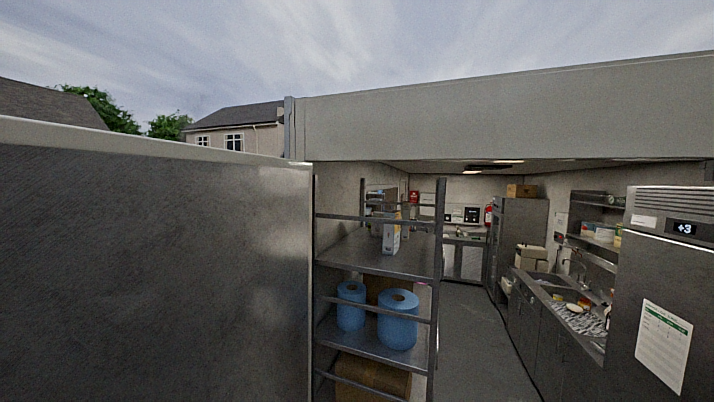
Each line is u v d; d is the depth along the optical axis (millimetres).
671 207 913
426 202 4607
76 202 284
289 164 685
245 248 542
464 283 4271
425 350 952
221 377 498
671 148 505
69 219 279
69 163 276
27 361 254
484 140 635
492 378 2208
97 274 305
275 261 645
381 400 974
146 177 351
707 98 479
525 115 597
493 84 616
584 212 2208
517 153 610
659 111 507
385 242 1062
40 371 263
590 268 2264
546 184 3280
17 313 246
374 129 743
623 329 1104
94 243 301
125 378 339
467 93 640
